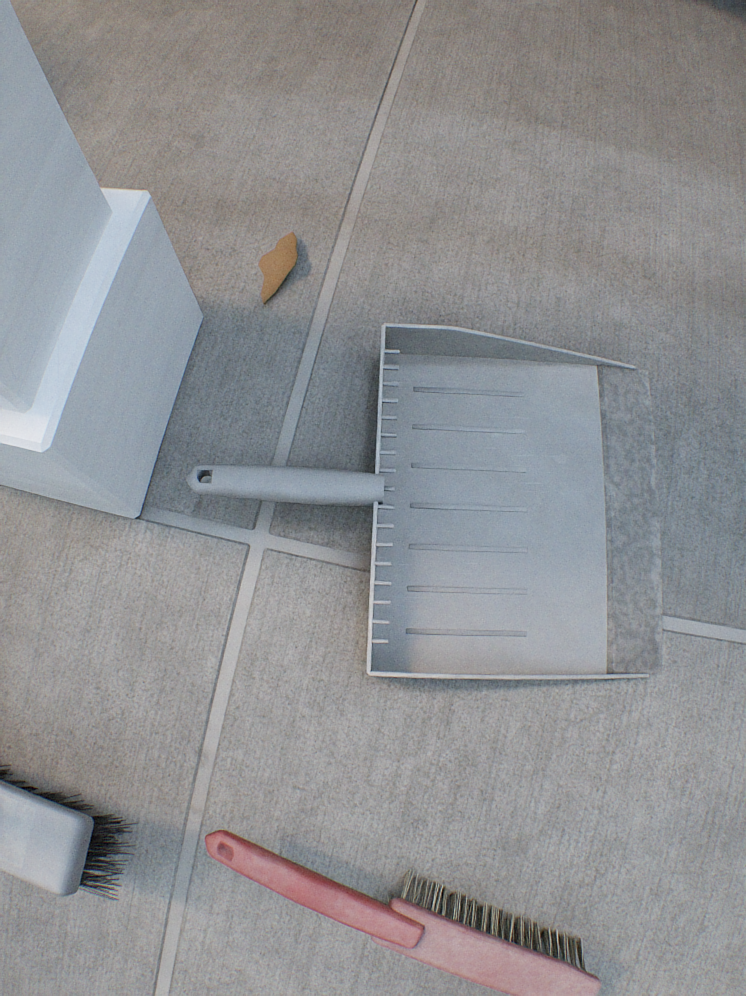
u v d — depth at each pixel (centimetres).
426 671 48.6
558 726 47.8
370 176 59.8
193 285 56.8
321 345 55.3
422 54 64.5
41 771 46.6
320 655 49.2
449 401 53.7
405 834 45.9
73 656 48.9
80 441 39.2
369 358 55.0
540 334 55.6
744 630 49.6
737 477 52.6
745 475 52.6
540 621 49.4
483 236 58.1
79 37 66.8
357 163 60.2
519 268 57.2
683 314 56.3
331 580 50.6
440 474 52.2
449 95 62.7
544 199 59.3
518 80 63.5
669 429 53.6
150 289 44.0
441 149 60.7
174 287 47.9
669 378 54.7
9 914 43.2
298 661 49.1
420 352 54.3
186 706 48.1
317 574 50.7
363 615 49.9
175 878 44.9
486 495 51.8
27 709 47.8
